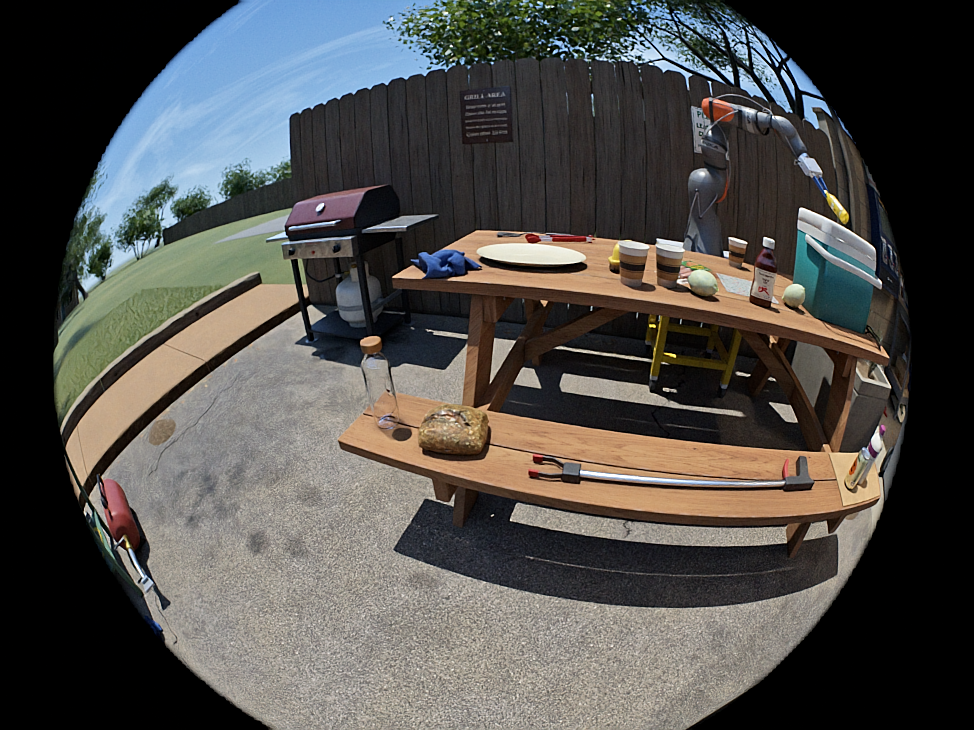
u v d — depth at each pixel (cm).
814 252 72.7
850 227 115.1
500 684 64.7
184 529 98.5
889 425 98.9
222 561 91.2
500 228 223.2
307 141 232.2
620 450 86.2
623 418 161.6
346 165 233.9
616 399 174.5
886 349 126.6
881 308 120.4
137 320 330.0
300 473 137.4
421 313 276.4
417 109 197.9
